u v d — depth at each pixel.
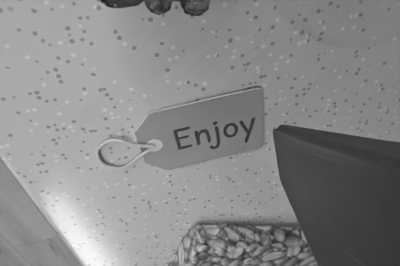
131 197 0.147
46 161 0.125
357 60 0.123
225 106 0.123
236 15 0.102
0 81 0.101
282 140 0.070
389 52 0.123
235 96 0.121
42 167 0.126
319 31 0.111
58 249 1.679
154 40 0.102
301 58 0.117
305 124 0.139
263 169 0.153
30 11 0.090
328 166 0.054
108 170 0.134
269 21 0.106
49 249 1.664
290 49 0.114
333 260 0.059
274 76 0.120
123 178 0.139
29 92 0.105
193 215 0.165
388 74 0.130
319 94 0.130
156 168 0.139
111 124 0.120
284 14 0.105
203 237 0.162
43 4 0.090
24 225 1.512
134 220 0.158
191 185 0.150
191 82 0.115
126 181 0.140
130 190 0.144
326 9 0.107
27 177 0.128
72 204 0.143
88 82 0.107
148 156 0.132
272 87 0.123
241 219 0.176
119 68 0.106
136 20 0.097
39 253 1.669
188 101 0.120
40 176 0.129
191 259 0.164
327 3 0.105
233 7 0.100
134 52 0.104
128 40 0.101
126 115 0.118
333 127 0.144
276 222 0.185
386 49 0.122
